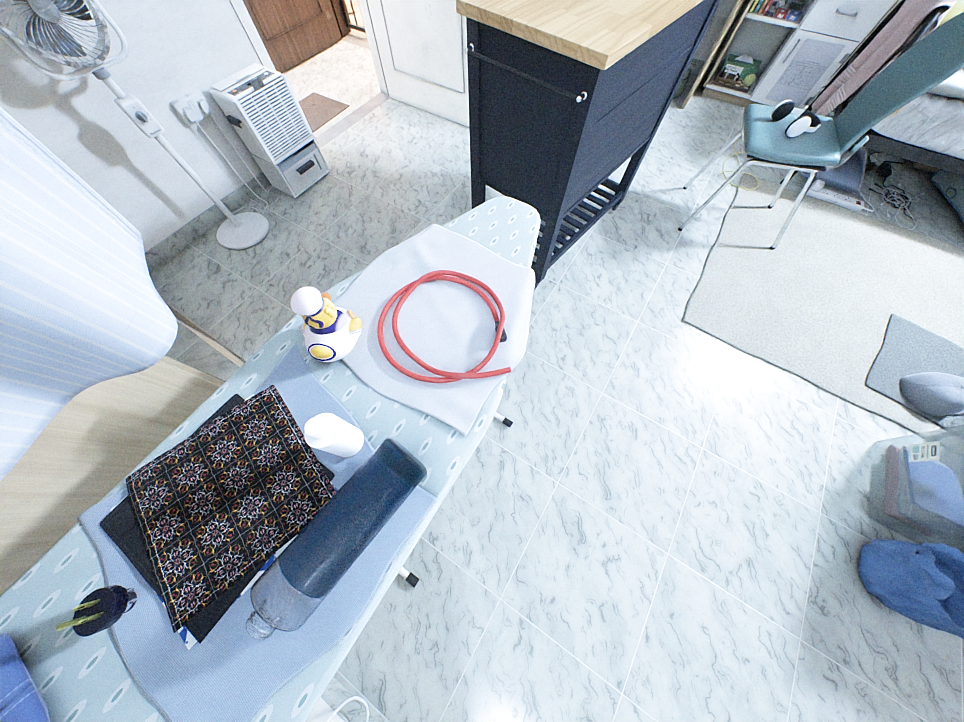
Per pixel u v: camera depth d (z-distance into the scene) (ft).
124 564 1.024
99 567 1.023
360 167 6.391
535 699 2.976
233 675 0.906
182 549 1.032
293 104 5.139
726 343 4.601
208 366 2.274
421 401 1.252
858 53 6.147
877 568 3.209
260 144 5.056
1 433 0.685
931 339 4.560
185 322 4.475
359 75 7.965
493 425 4.102
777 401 4.218
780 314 4.792
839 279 5.073
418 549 3.508
